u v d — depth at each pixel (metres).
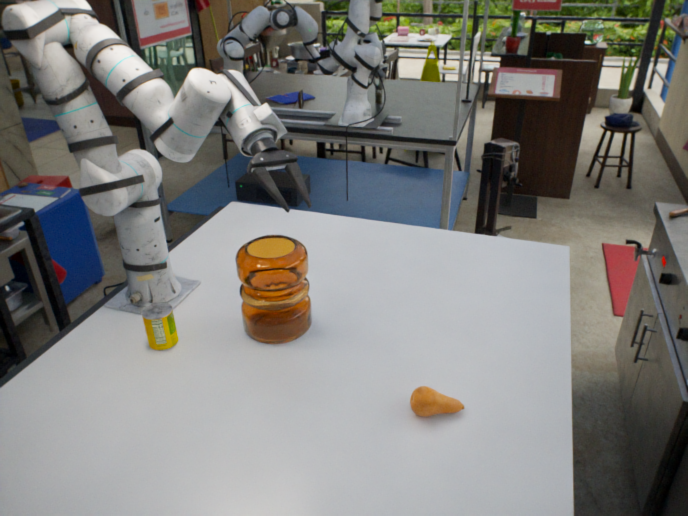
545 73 3.811
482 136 5.763
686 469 1.646
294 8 3.168
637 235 3.859
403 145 3.033
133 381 1.382
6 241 2.661
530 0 3.706
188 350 1.482
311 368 1.416
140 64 1.299
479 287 1.733
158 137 1.314
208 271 1.830
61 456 1.186
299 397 1.328
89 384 1.374
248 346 1.494
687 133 4.532
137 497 1.097
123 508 1.077
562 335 1.523
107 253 3.707
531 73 3.830
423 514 1.059
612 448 2.276
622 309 3.095
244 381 1.377
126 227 1.530
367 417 1.271
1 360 2.565
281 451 1.190
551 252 1.918
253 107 1.289
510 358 1.443
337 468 1.151
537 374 1.390
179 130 1.277
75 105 1.339
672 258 1.923
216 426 1.252
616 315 3.051
